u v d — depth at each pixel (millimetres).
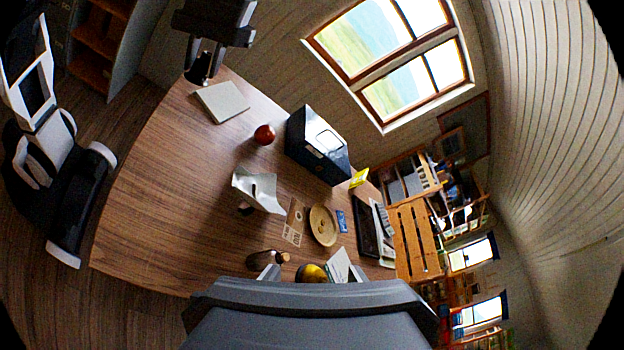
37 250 261
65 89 539
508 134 1358
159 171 307
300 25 982
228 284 82
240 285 82
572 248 538
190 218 324
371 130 1682
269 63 1185
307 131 602
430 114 1505
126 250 212
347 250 679
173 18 171
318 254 555
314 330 56
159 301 732
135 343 501
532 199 1271
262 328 56
